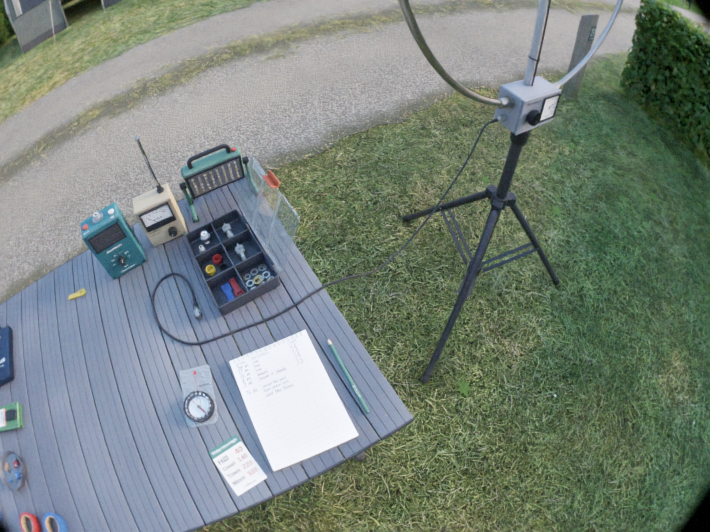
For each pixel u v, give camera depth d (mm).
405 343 1428
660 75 2055
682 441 1019
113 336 690
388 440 1222
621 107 2447
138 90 2767
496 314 1482
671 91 2033
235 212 836
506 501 1043
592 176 1953
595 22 1917
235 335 691
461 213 1802
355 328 1481
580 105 2426
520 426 1207
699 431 1018
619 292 1484
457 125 2225
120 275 771
